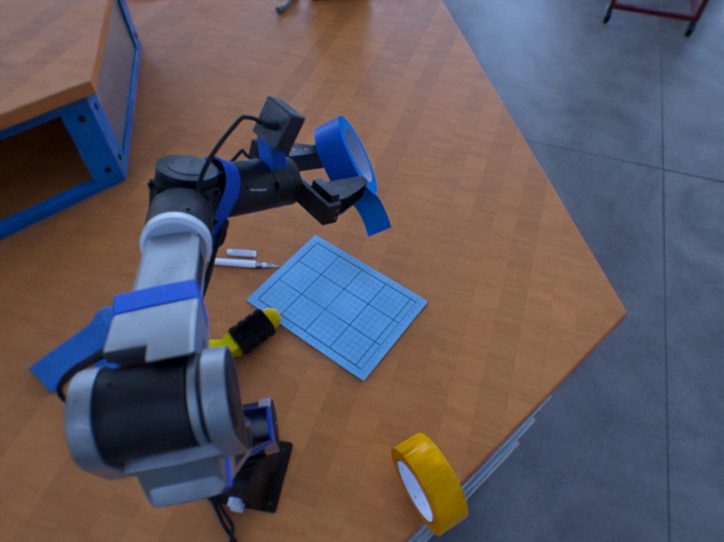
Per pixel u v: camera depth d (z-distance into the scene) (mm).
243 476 606
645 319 1892
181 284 373
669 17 3044
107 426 304
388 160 1077
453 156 1088
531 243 946
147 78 1240
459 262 916
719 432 1640
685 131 2563
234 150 1088
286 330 826
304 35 1371
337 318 838
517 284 889
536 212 993
